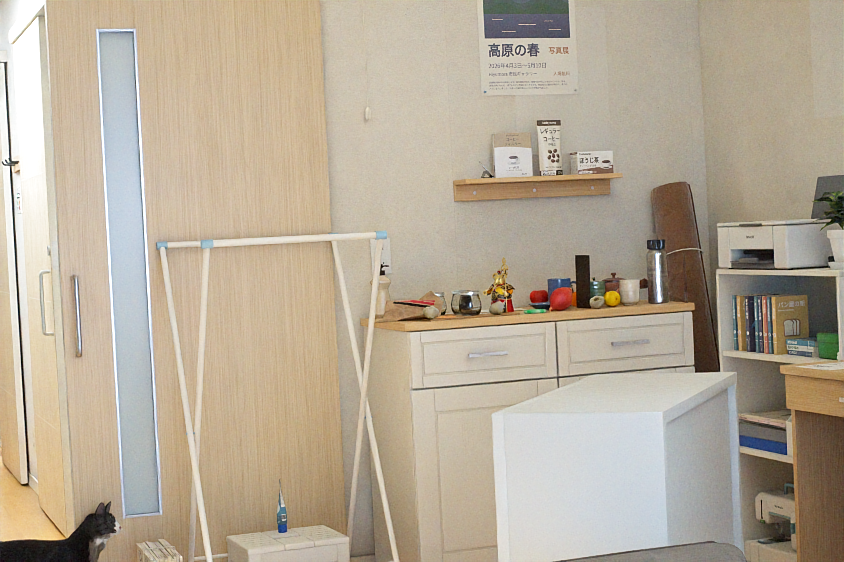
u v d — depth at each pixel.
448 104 5.521
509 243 5.603
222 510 5.223
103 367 5.088
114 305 5.111
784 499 5.059
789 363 5.288
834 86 5.084
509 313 5.159
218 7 5.198
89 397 5.074
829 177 5.106
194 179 5.179
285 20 5.274
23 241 7.498
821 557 4.442
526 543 3.269
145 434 5.149
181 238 5.167
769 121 5.447
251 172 5.242
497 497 3.286
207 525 5.206
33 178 6.609
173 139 5.154
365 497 5.437
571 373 5.171
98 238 5.077
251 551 4.823
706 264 5.867
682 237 5.632
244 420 5.244
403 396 5.062
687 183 5.711
